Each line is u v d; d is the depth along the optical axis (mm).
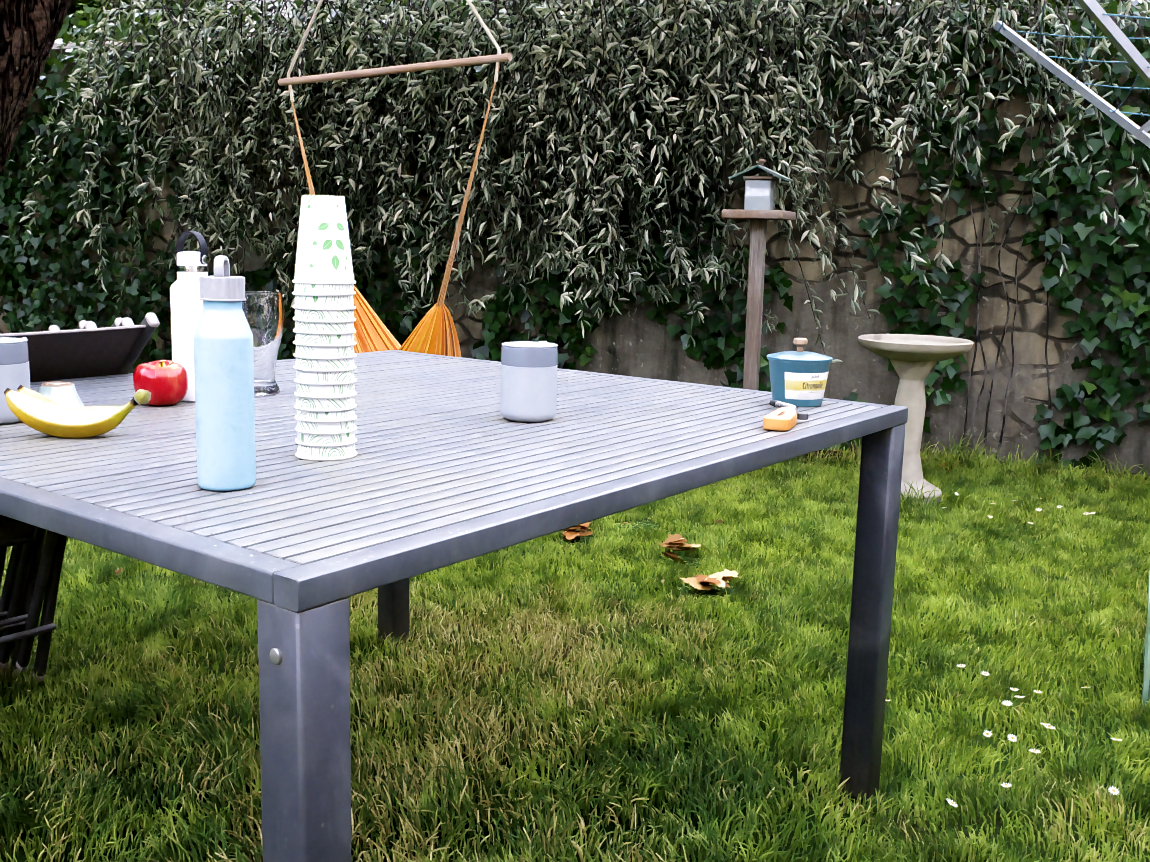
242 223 6504
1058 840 2032
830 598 3328
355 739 2376
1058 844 2026
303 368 1447
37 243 7406
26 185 7507
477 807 2050
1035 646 2896
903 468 4635
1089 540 4054
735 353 5930
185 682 2525
